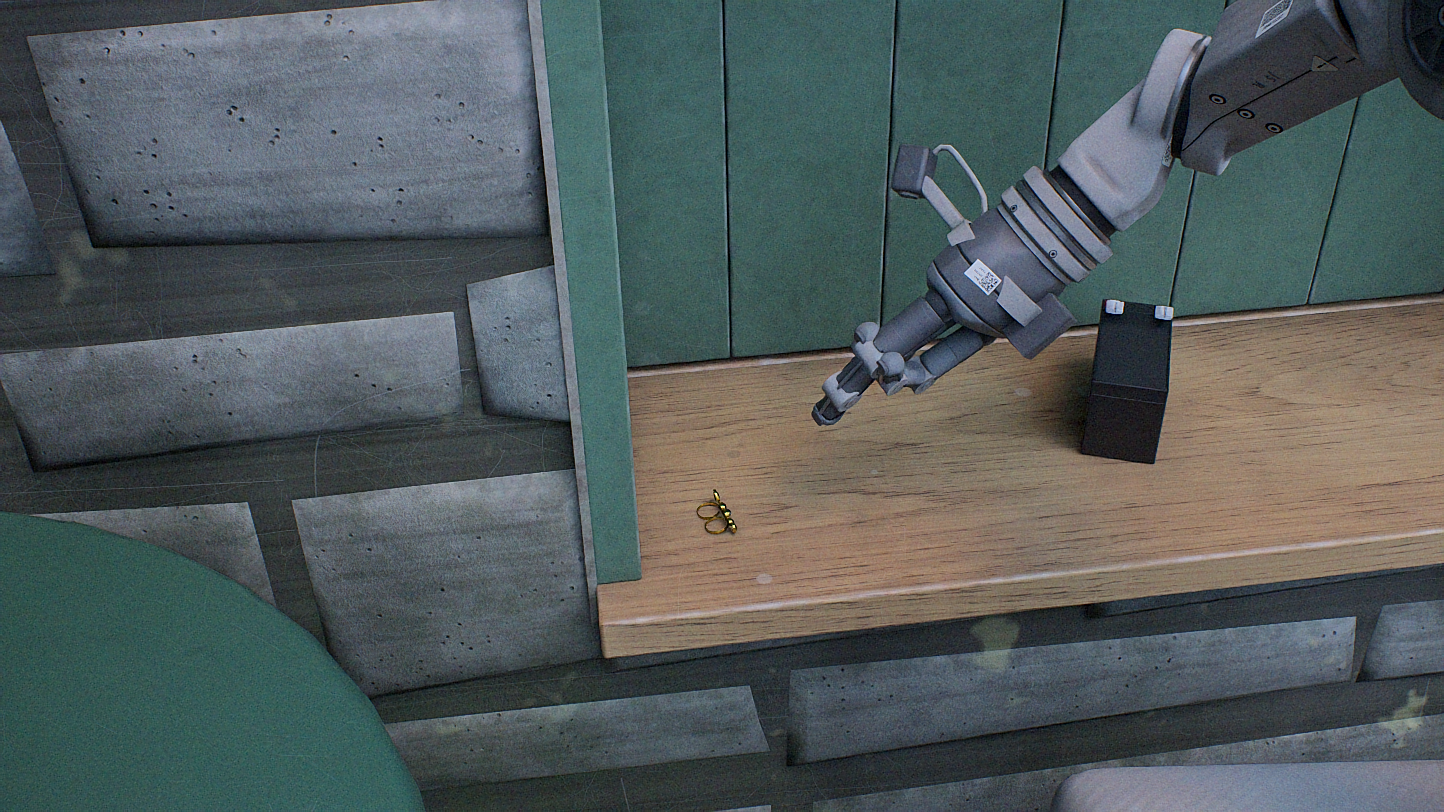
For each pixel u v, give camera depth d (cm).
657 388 88.5
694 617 71.4
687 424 85.2
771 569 74.0
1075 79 82.7
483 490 69.5
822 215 85.4
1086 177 67.0
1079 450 82.1
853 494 79.1
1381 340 91.5
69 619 34.6
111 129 56.0
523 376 65.4
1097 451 81.4
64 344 62.2
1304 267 92.7
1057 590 73.9
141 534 68.1
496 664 75.7
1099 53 81.9
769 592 72.5
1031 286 68.4
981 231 68.9
